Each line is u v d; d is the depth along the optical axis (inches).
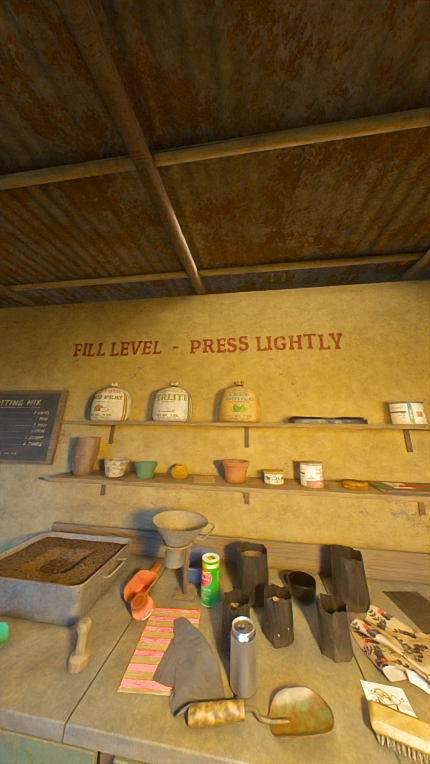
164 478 45.87
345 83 26.14
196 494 49.36
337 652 25.78
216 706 20.52
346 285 58.69
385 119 27.81
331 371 52.91
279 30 22.46
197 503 48.82
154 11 21.36
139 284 66.04
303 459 48.40
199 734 19.57
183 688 22.43
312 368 53.73
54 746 19.90
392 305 55.43
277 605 28.41
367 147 31.88
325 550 42.40
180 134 30.64
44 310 70.61
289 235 47.74
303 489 39.23
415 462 45.42
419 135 30.46
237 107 28.20
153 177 33.19
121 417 50.09
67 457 55.86
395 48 23.59
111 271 59.62
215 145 30.69
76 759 19.46
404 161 33.54
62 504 52.75
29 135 31.10
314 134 29.24
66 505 52.56
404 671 24.87
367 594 33.64
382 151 32.45
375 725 19.38
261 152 32.89
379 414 48.86
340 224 44.99
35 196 39.41
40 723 20.36
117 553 39.09
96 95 27.02
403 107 27.87
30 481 55.42
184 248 47.15
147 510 49.82
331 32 22.76
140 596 32.10
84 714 20.80
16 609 31.15
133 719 20.50
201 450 51.88
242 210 42.02
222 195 39.19
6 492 55.46
